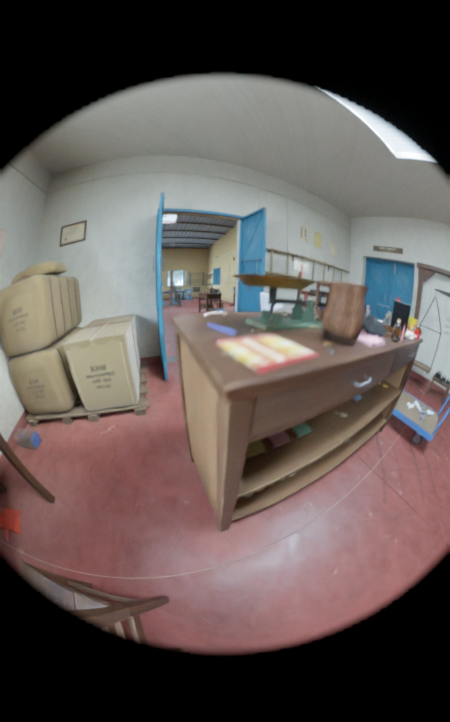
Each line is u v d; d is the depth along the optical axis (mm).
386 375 597
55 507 520
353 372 420
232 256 7912
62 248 1293
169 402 1647
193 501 809
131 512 683
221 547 563
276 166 1424
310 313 598
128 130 464
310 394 368
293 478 809
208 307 5973
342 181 1305
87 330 1317
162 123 503
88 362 1126
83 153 526
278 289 2606
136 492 809
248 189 1760
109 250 1580
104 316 1881
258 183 1743
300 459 613
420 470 668
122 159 978
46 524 378
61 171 621
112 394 1294
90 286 1664
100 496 720
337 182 1386
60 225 1129
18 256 787
